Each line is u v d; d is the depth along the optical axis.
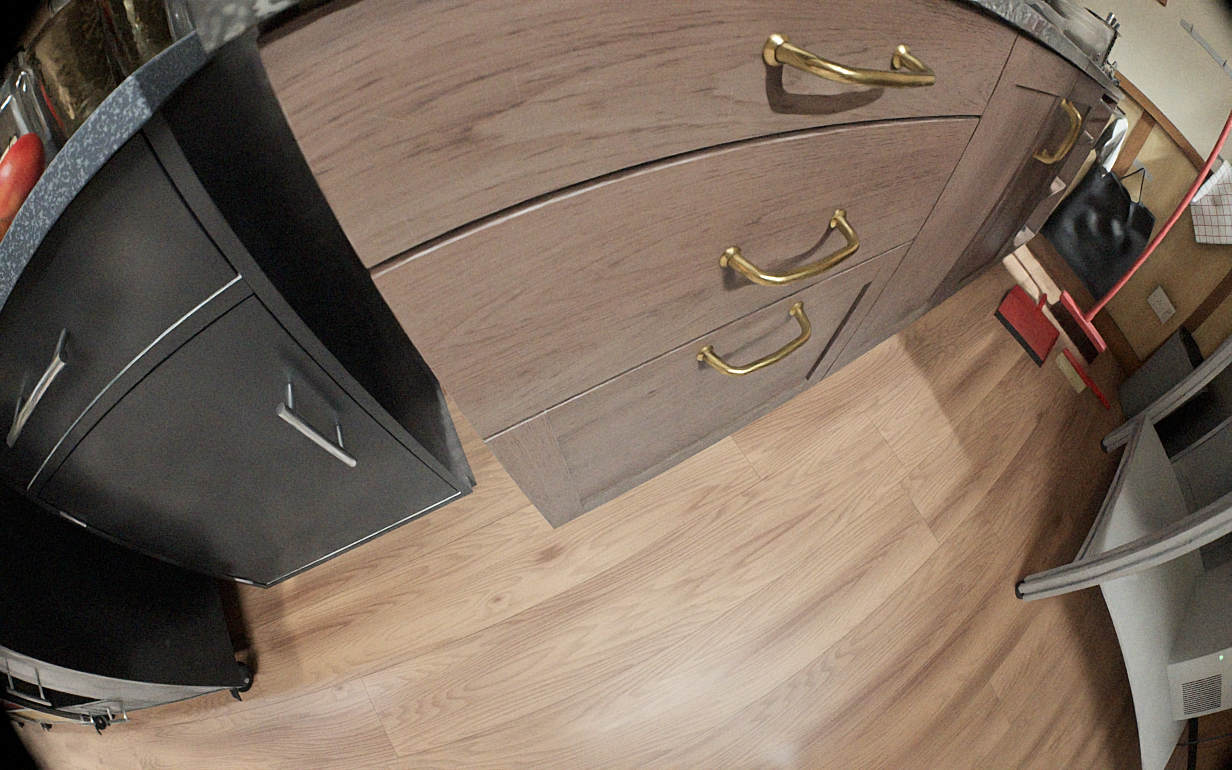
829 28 0.177
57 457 0.154
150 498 0.293
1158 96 0.411
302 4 0.081
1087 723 0.464
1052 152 0.576
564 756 0.593
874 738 0.586
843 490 0.842
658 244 0.274
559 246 0.233
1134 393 0.869
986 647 0.649
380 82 0.115
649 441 0.610
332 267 0.429
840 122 0.251
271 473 0.410
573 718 0.631
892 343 1.025
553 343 0.303
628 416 0.499
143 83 0.082
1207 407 0.524
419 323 0.222
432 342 0.239
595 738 0.613
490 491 0.834
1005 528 0.780
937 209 0.463
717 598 0.743
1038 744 0.486
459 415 0.911
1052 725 0.502
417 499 0.659
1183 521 0.282
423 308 0.215
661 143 0.207
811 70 0.172
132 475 0.255
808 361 0.714
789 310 0.472
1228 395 0.410
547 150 0.179
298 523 0.519
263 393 0.325
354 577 0.729
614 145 0.195
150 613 0.354
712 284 0.346
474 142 0.158
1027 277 1.209
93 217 0.108
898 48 0.204
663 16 0.144
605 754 0.598
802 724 0.617
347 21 0.089
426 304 0.214
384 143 0.135
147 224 0.150
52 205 0.064
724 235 0.300
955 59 0.231
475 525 0.800
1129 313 0.933
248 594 0.674
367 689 0.620
